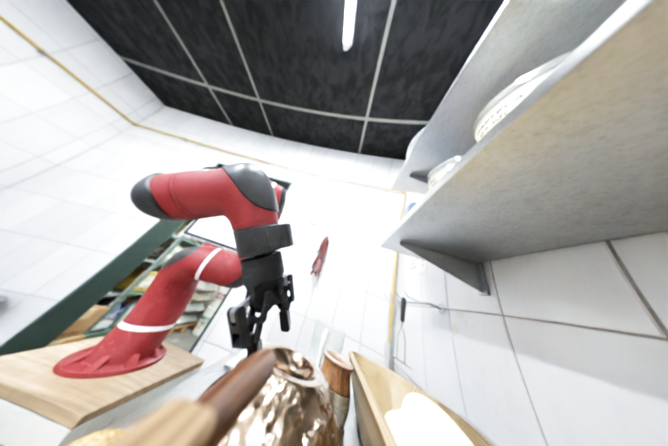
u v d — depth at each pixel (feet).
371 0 3.706
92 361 1.932
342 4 3.846
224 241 2.651
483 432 1.720
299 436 0.768
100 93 6.782
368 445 1.092
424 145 2.202
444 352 2.191
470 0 3.481
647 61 0.688
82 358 1.944
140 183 0.868
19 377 1.791
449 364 2.102
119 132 7.206
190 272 2.143
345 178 5.796
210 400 0.393
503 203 1.193
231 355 1.634
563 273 1.391
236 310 0.805
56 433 1.515
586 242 1.316
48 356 2.043
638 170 0.921
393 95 4.621
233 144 6.951
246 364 0.541
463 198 1.233
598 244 1.306
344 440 1.271
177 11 5.124
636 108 0.768
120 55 6.961
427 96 4.476
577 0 1.379
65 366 1.879
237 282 2.267
